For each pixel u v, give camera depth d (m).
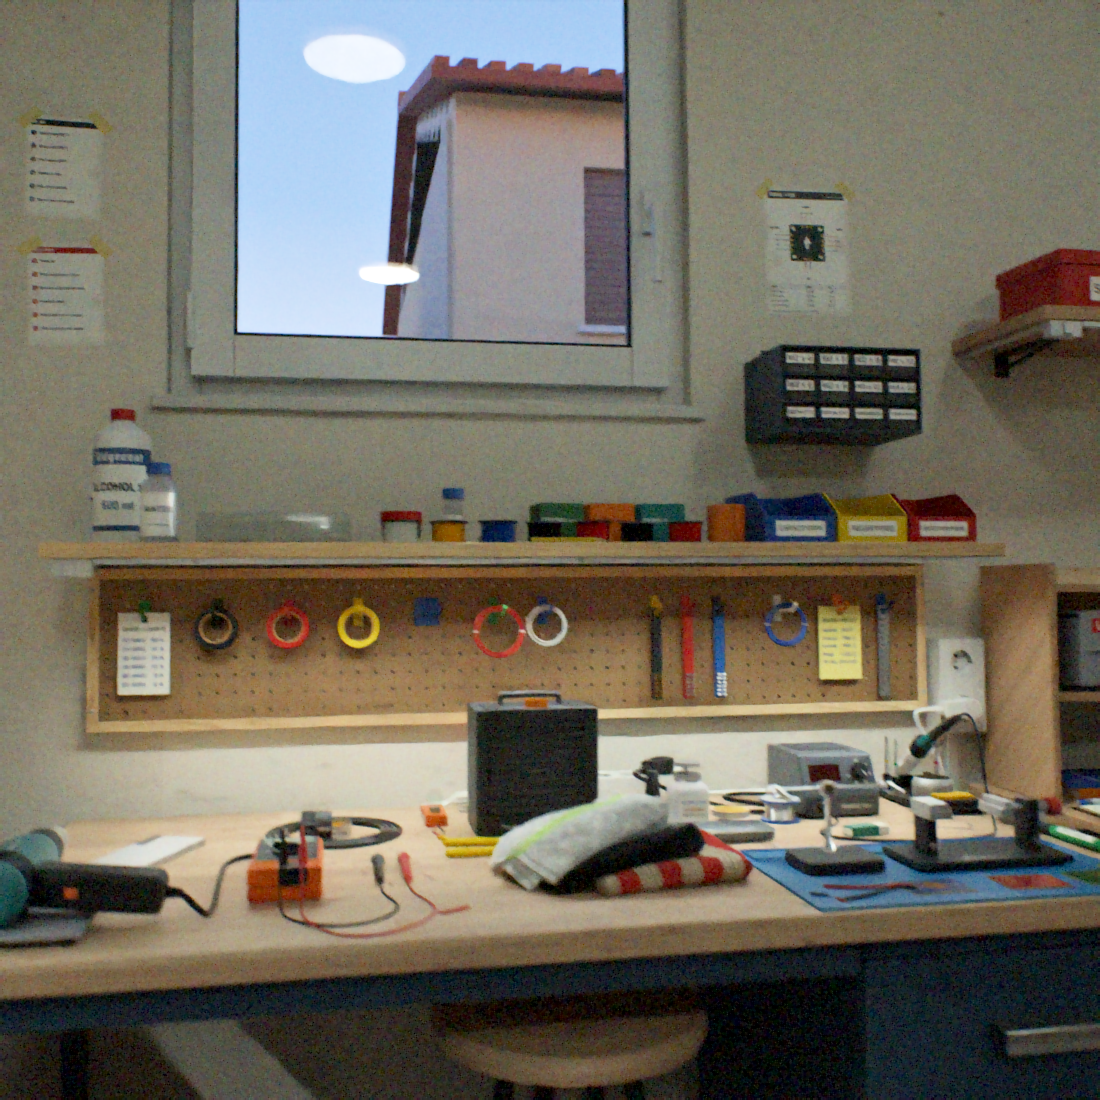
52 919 1.059
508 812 1.438
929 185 1.870
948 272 1.869
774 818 1.523
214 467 1.648
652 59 1.799
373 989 1.049
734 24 1.822
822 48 1.847
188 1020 1.019
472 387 1.751
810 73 1.841
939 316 1.862
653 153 1.792
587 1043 1.139
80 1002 1.004
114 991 0.984
